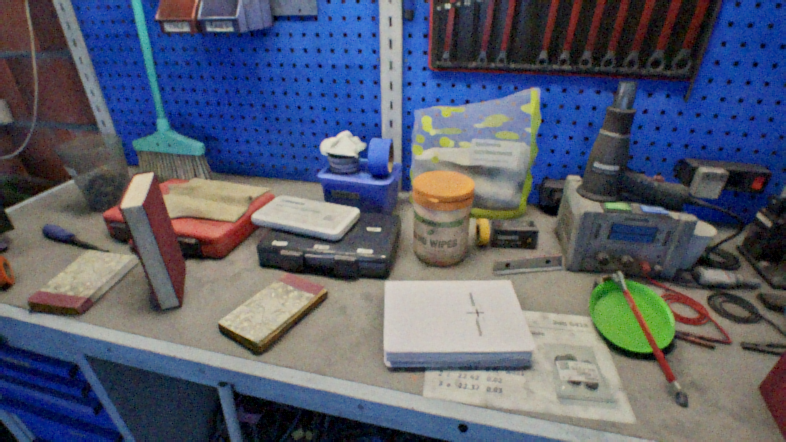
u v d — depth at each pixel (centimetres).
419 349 59.8
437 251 81.9
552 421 53.1
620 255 78.3
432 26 92.2
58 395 86.4
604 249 78.4
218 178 126.2
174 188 100.9
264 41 103.9
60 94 134.8
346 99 106.5
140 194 65.7
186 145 113.9
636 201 78.8
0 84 139.2
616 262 79.3
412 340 61.3
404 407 55.2
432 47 94.5
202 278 81.0
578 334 66.7
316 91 107.4
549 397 56.2
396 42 95.1
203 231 85.8
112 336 66.9
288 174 123.1
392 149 99.0
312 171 120.5
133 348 65.1
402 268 83.5
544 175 103.9
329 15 96.7
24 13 122.1
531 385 58.0
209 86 114.4
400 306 67.8
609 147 74.2
